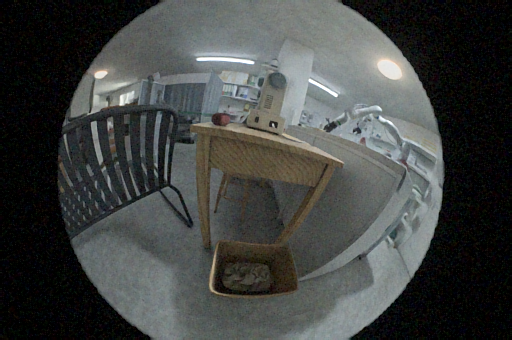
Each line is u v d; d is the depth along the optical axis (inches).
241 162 14.29
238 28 23.85
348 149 14.67
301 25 14.75
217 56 55.02
